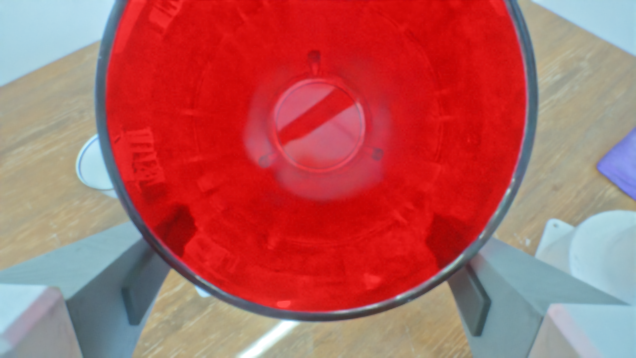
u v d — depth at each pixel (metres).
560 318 0.050
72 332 0.053
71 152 0.471
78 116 0.502
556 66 0.523
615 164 0.425
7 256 0.403
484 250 0.078
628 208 0.410
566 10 0.566
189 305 0.371
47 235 0.414
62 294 0.055
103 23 0.569
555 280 0.066
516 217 0.409
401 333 0.352
